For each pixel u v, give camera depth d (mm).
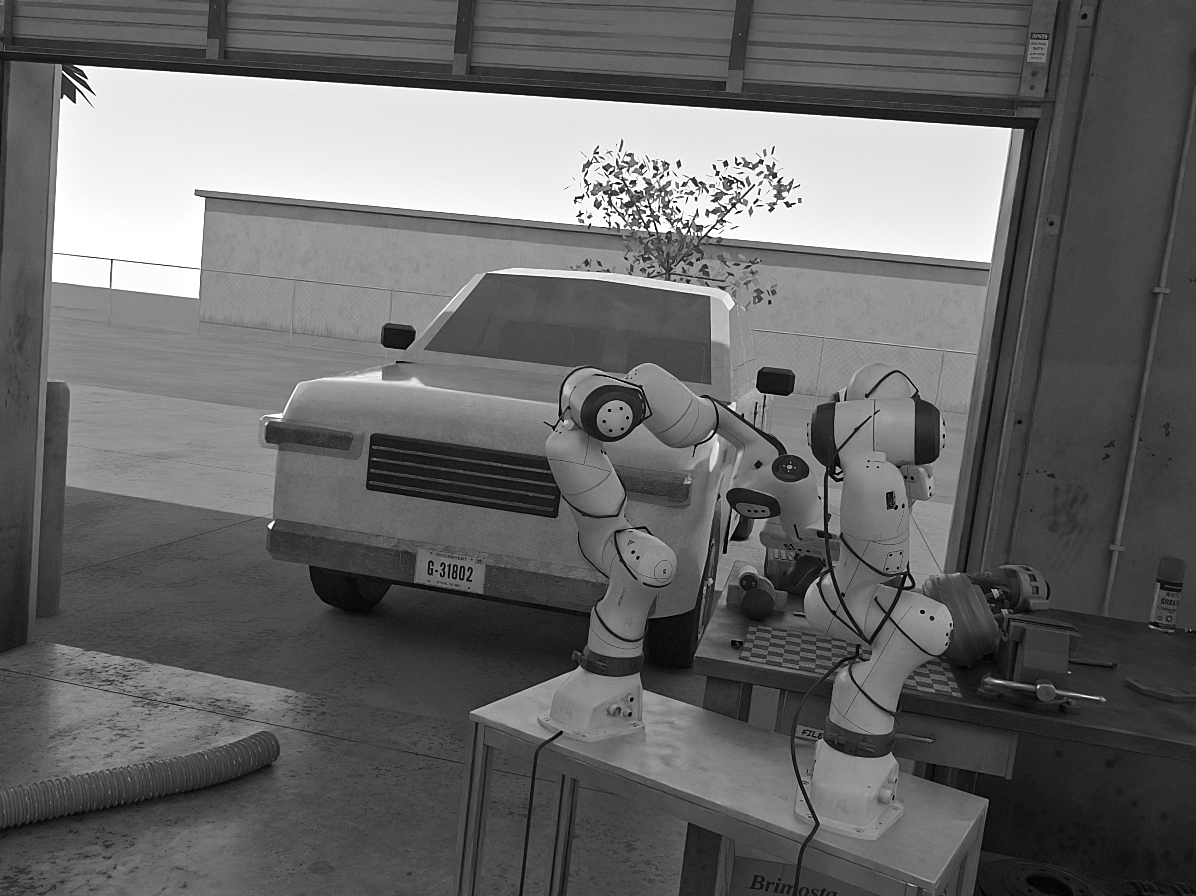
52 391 4709
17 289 4151
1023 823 3424
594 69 3466
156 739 3683
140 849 2966
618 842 3315
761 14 3333
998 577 2741
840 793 1729
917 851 1676
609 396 1846
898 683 1772
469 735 2054
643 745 1981
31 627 4479
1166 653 2654
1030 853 3428
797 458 2036
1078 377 3261
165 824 3117
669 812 1824
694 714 2174
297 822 3215
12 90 3993
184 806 3236
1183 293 3176
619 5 3421
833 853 1665
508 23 3499
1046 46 3123
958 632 2240
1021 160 3238
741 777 1885
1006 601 2709
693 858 2265
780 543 2217
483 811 2077
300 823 3211
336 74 3612
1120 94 3161
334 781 3515
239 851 3014
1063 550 3318
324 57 3649
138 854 2939
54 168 4255
